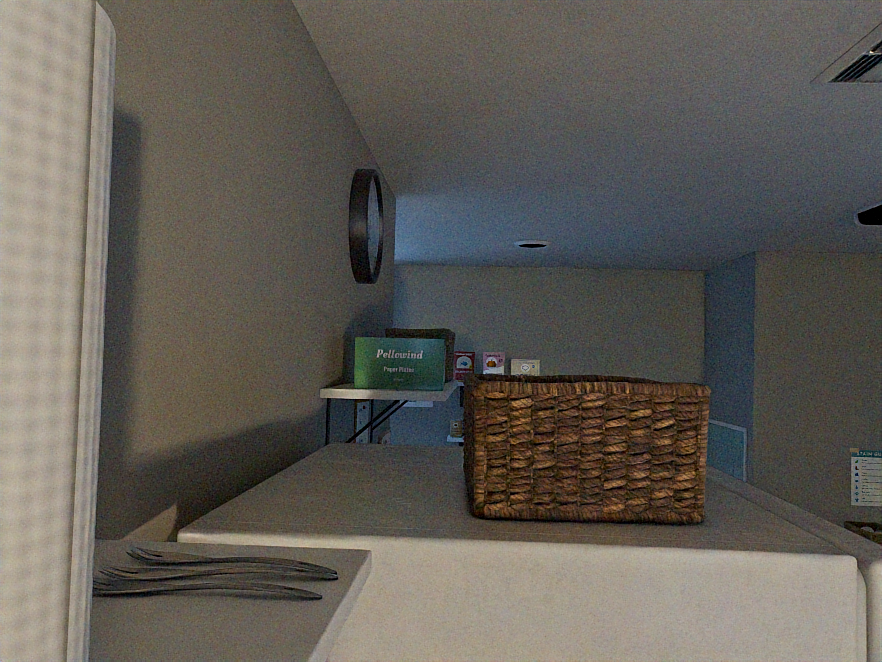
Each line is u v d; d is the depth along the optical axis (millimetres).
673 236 3313
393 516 761
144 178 689
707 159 2053
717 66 1412
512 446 756
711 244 3509
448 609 667
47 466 224
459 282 4551
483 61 1414
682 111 1667
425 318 4554
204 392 851
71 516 236
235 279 949
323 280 1476
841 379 3625
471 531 703
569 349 4497
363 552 583
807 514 848
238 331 966
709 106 1631
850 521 3549
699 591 655
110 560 545
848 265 3645
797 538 712
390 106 1682
